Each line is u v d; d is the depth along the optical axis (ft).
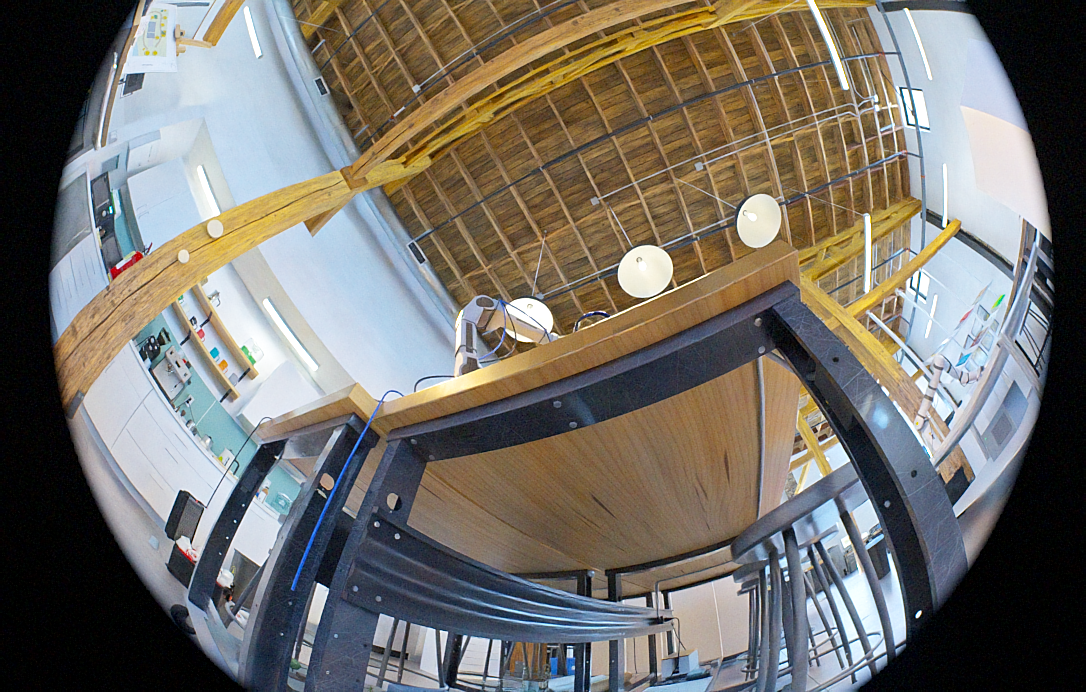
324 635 0.454
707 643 3.762
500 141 16.196
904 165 11.211
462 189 17.804
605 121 14.370
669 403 1.476
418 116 7.979
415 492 1.468
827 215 14.988
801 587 0.606
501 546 2.702
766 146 13.501
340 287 9.664
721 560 3.405
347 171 8.662
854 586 4.346
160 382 2.960
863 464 0.544
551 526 2.290
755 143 13.485
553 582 3.713
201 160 5.255
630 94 14.138
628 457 1.707
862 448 0.586
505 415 1.408
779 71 11.693
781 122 13.182
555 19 12.477
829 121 12.056
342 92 15.014
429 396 1.604
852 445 0.624
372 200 14.229
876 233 12.407
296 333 8.073
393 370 10.604
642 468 1.769
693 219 17.002
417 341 16.675
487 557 3.024
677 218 17.098
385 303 15.434
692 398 1.459
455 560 1.376
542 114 15.238
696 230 17.264
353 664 0.406
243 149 6.419
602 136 15.467
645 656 4.188
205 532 1.989
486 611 1.247
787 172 14.516
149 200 3.141
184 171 4.522
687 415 1.520
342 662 0.375
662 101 14.055
